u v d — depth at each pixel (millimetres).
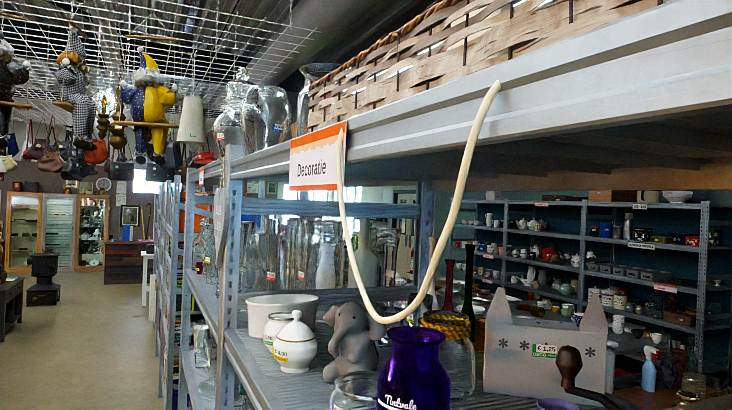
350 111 650
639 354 4620
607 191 4967
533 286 6043
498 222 6566
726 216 4377
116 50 5849
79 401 4227
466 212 8205
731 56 181
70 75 2299
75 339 5982
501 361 860
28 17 6705
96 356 5397
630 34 215
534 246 6349
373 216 1389
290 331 924
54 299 7686
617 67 225
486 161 756
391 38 547
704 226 4083
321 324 1295
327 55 7696
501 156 768
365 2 3242
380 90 570
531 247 6513
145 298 7836
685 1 194
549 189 1019
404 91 516
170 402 3254
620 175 875
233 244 1215
